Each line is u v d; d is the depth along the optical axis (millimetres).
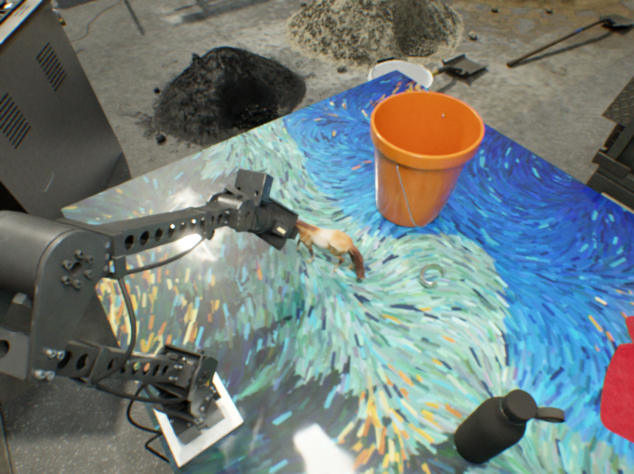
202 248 1067
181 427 718
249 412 807
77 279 359
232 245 1072
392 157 903
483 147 1311
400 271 1014
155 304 964
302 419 797
